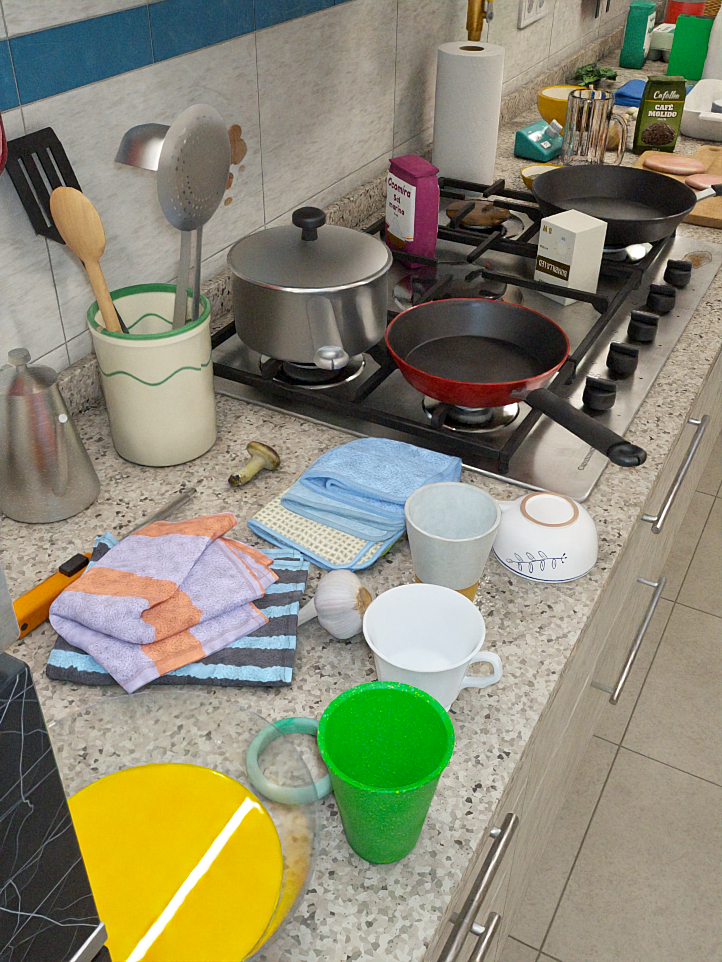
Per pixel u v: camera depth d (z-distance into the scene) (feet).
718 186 4.606
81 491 3.014
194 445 3.236
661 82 5.854
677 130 6.004
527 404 3.569
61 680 2.442
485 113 5.190
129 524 2.991
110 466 3.244
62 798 0.704
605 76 7.408
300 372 3.723
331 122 4.627
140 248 3.635
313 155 4.566
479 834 2.119
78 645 2.462
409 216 4.401
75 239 2.706
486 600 2.732
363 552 2.802
